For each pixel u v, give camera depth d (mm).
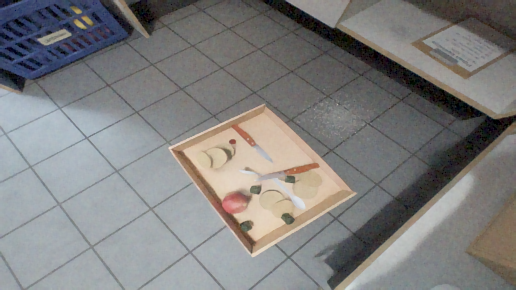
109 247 439
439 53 491
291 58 641
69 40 559
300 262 435
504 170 399
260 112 551
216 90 593
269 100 583
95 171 500
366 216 471
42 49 538
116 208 469
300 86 602
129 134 537
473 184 388
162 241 445
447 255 343
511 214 348
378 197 488
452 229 358
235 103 577
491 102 457
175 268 427
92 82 596
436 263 338
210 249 441
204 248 442
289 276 425
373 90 601
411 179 505
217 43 659
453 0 579
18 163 504
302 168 488
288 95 590
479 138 549
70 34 547
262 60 636
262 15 710
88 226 454
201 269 427
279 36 675
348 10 504
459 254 344
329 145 535
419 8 569
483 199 378
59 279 417
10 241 441
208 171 501
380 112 574
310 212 450
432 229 357
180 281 419
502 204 375
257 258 436
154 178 496
